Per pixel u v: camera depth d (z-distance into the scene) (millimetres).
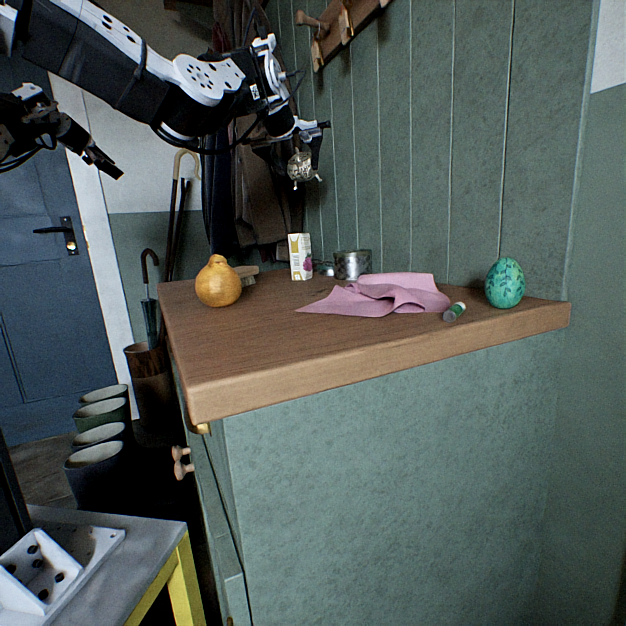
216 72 443
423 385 391
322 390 332
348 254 756
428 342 375
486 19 494
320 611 395
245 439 314
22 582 483
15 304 1647
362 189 831
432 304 495
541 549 574
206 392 286
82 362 1809
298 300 590
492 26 488
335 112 879
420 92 623
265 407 316
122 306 1804
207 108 427
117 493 1028
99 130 1635
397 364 363
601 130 407
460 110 557
